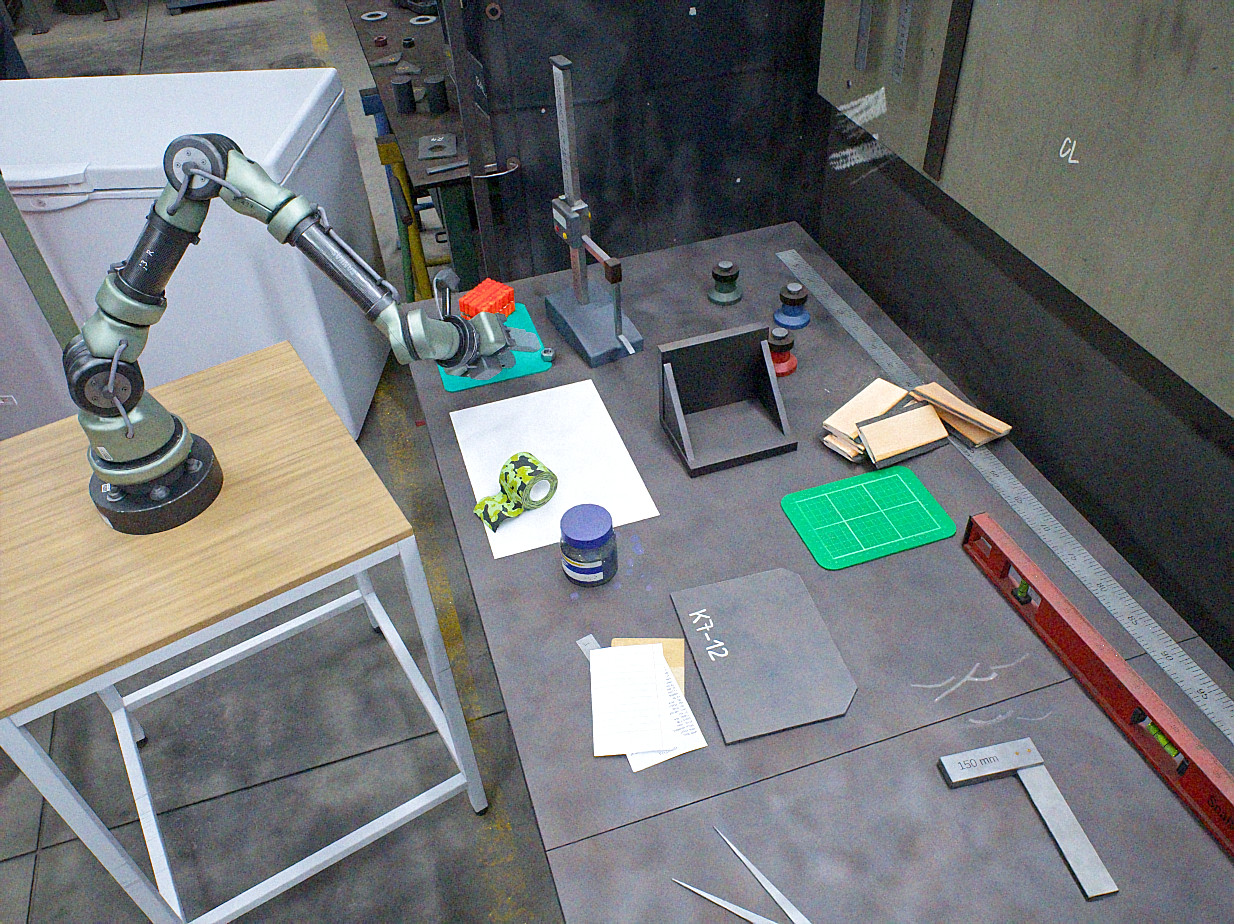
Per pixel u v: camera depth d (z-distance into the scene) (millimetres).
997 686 1005
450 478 1286
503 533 1205
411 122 2161
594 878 879
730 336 1268
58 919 1740
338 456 1450
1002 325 1336
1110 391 1165
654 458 1294
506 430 1352
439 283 1296
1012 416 1362
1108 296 1067
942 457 1265
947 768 926
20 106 2434
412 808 1717
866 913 844
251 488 1408
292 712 2038
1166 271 981
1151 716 913
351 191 2625
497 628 1097
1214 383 957
